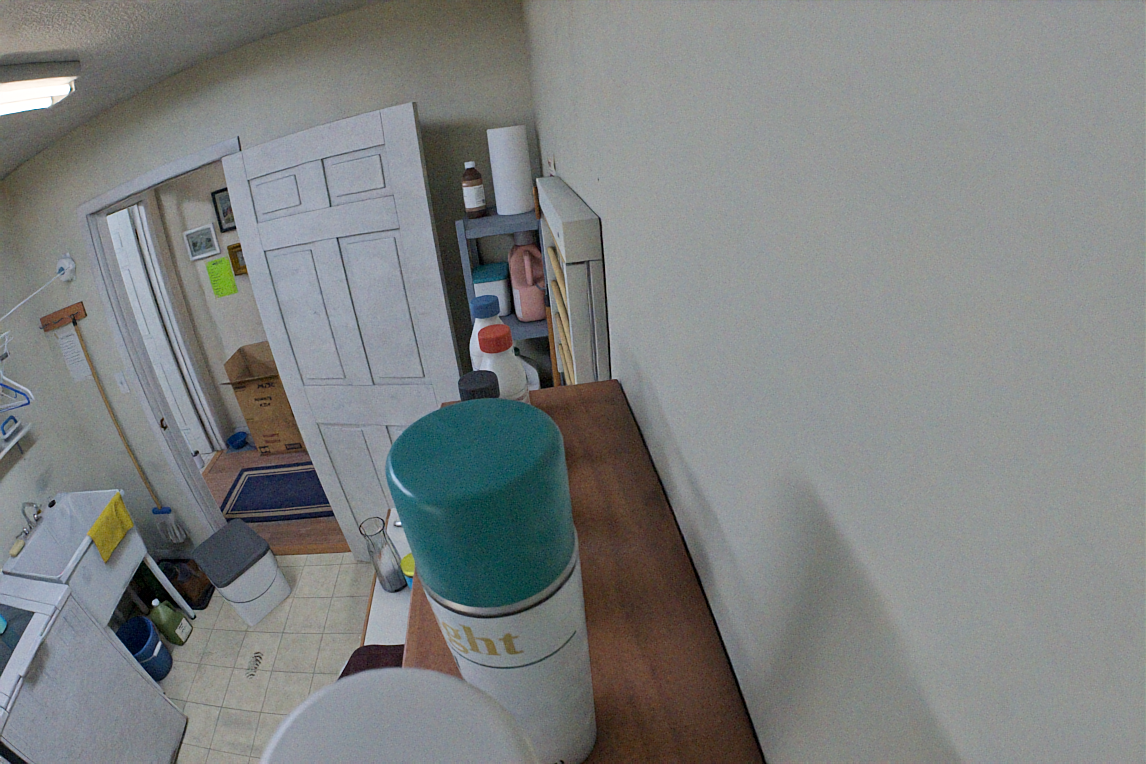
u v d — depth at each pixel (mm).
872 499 155
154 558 2478
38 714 814
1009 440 90
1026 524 83
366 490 2242
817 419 191
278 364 1975
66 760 838
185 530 2380
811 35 137
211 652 1971
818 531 196
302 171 1548
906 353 130
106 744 1067
